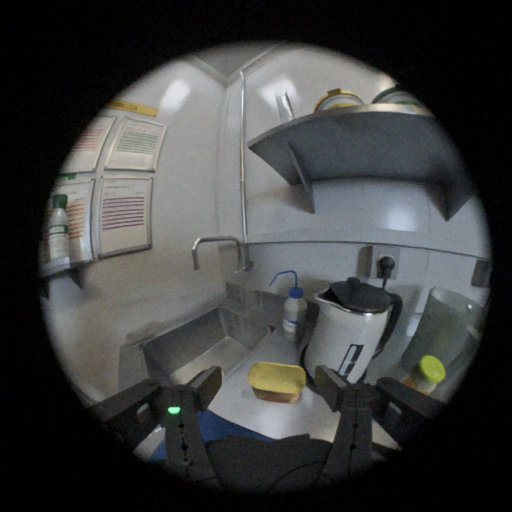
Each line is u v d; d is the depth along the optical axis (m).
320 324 0.172
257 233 0.439
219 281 0.672
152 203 0.309
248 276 0.549
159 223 0.357
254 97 0.238
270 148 0.156
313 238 0.326
